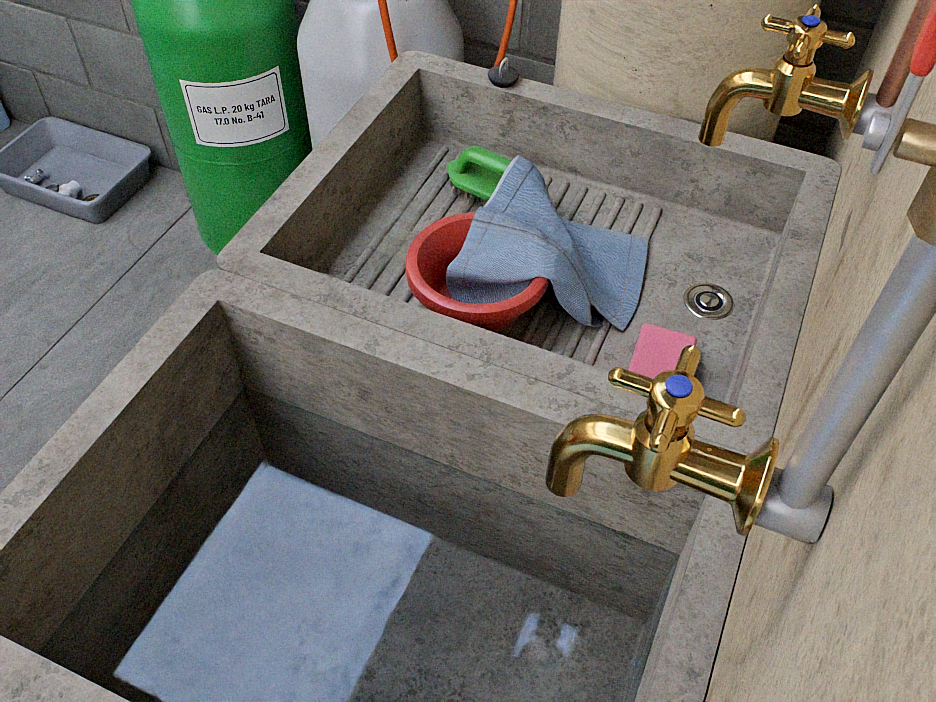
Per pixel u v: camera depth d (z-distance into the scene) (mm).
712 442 818
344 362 912
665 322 1063
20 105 2545
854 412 386
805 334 857
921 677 250
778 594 519
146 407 868
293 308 919
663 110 1184
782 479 449
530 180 1111
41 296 2148
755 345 897
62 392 1960
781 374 873
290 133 1839
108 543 883
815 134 1594
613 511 904
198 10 1576
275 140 1817
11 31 2323
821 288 858
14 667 673
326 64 1512
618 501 887
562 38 1260
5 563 747
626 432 477
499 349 887
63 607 847
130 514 904
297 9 1877
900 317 340
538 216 1085
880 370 363
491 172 1178
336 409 991
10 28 2316
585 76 1224
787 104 705
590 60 1199
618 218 1184
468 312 953
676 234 1166
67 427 817
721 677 629
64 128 2470
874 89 1035
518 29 1691
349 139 1107
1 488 1799
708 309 1078
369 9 1457
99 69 2287
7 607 769
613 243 1139
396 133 1217
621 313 1058
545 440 862
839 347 617
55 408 1931
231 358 993
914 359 388
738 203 1158
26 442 1872
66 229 2304
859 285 625
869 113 685
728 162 1120
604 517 920
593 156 1200
